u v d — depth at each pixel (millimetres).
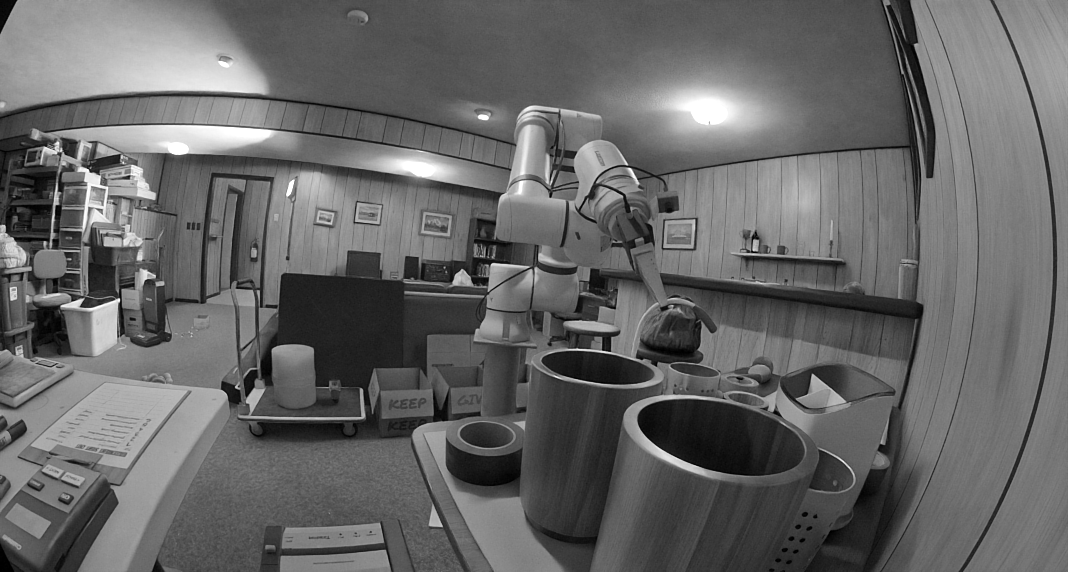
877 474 314
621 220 496
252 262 5558
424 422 1777
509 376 1262
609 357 402
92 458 127
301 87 2124
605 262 4916
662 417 256
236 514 759
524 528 317
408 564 515
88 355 1037
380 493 1191
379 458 1449
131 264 1791
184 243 3361
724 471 245
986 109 82
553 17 1475
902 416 673
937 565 64
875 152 1879
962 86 120
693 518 143
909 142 1556
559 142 1067
